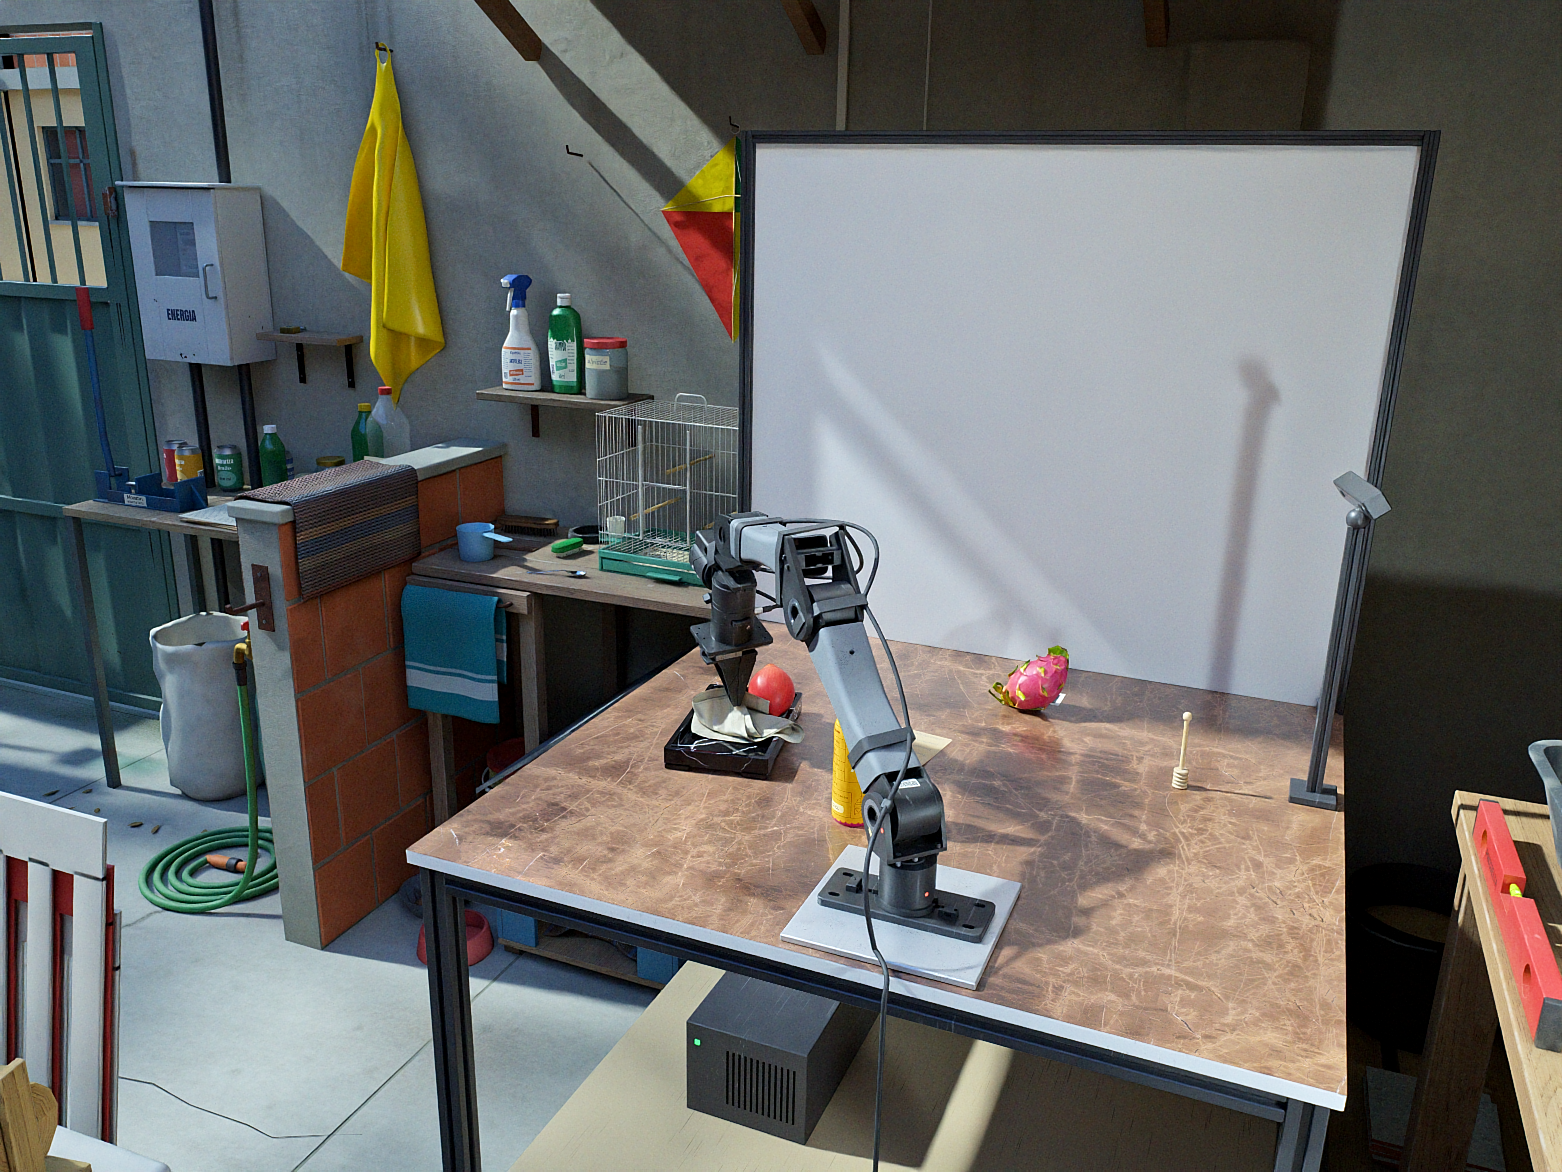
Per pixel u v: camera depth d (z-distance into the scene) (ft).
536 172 9.560
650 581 8.923
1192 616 6.751
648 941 4.705
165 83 10.648
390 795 9.563
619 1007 8.506
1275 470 6.385
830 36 8.455
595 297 9.657
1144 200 6.283
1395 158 5.809
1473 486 7.734
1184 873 4.968
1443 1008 5.664
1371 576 8.097
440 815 9.872
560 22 9.155
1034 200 6.490
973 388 6.885
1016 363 6.755
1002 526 7.033
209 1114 7.456
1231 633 6.694
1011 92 8.118
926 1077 6.748
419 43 9.629
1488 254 7.373
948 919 4.512
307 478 8.749
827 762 5.875
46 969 4.484
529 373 9.665
